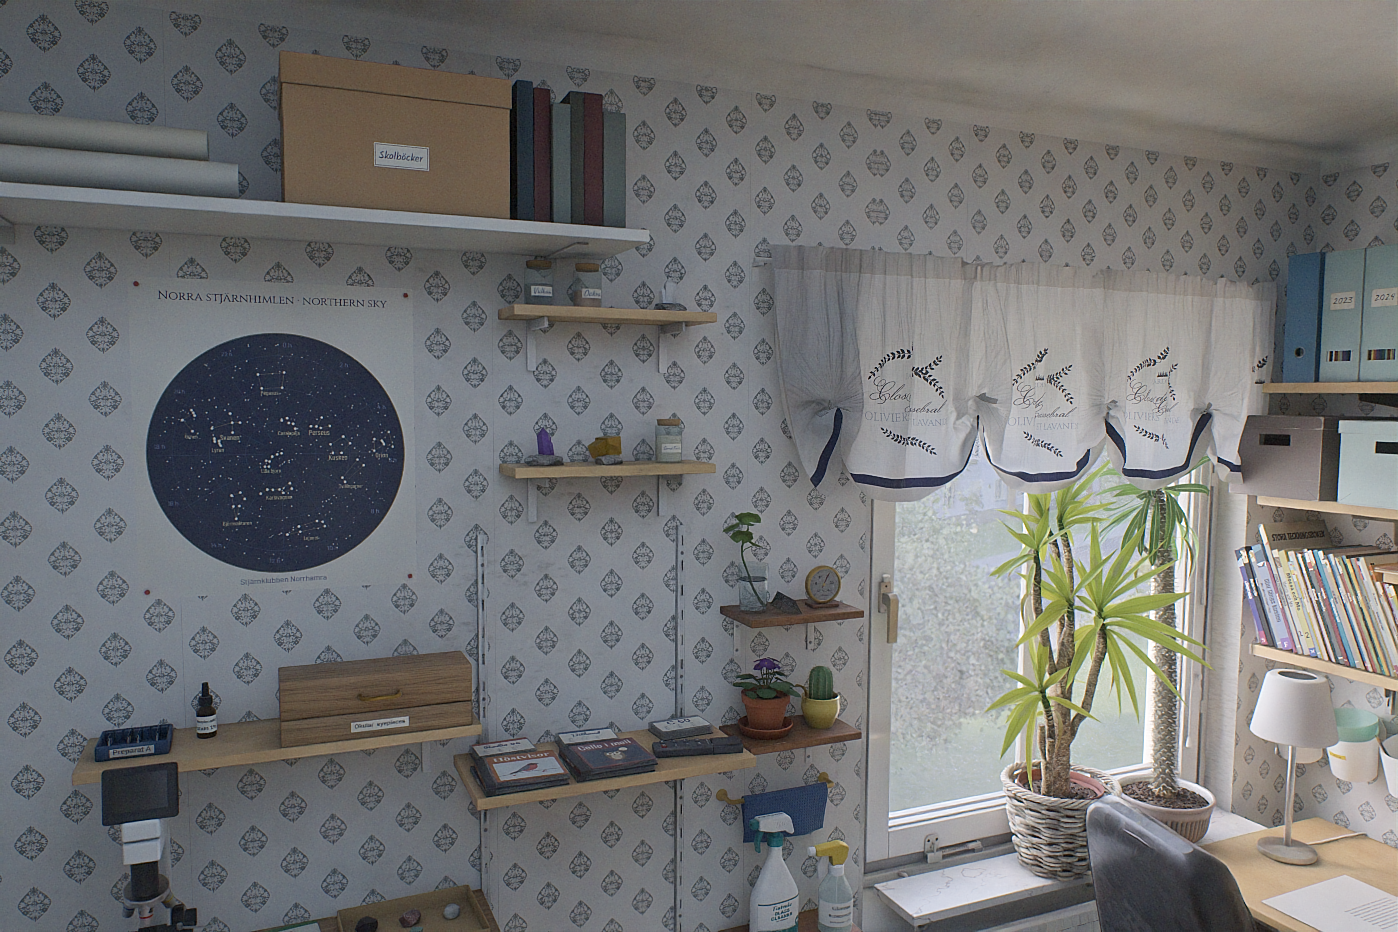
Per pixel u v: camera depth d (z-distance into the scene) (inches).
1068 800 89.23
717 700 81.12
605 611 76.66
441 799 72.64
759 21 68.78
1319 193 105.44
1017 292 87.96
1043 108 88.35
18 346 60.18
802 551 83.27
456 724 66.07
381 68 58.42
